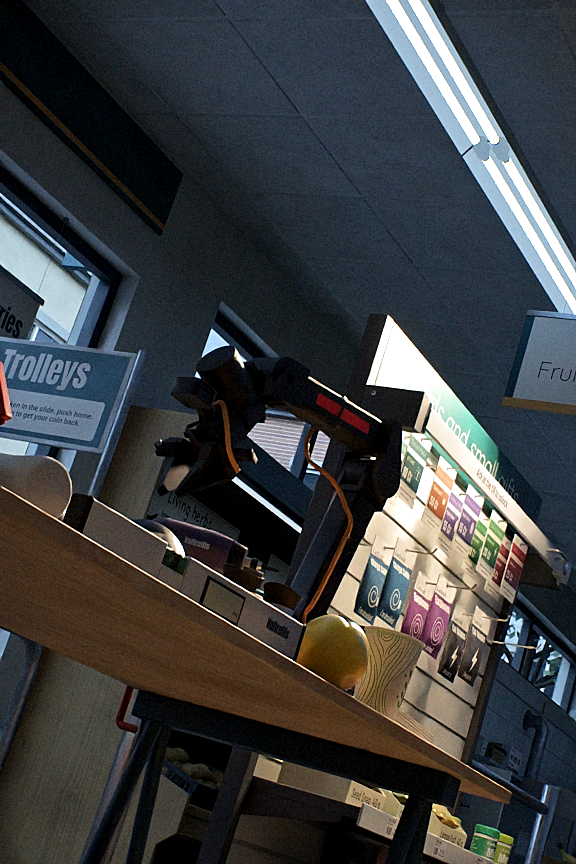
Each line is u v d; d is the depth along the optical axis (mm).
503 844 3142
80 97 5684
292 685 1571
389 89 5196
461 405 3066
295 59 5202
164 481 1952
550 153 5269
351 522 2153
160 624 1434
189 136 6032
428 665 3136
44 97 5509
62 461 5977
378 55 5009
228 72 5436
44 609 1618
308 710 1760
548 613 10990
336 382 7746
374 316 2743
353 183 5986
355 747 2025
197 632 1405
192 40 5299
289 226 6569
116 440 4356
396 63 5022
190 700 2130
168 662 1738
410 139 5487
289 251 6833
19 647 5815
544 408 5103
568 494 9076
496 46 4740
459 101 4556
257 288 6970
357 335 7593
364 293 7033
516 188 4969
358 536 2181
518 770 10219
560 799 10094
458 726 3321
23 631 1929
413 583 3019
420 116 5317
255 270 6935
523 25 4587
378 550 2719
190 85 5620
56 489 1228
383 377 2747
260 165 6081
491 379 7593
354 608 2666
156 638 1551
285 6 4900
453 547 2963
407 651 1814
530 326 5253
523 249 5275
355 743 1970
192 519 6708
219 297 6705
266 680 1602
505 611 3448
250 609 1546
